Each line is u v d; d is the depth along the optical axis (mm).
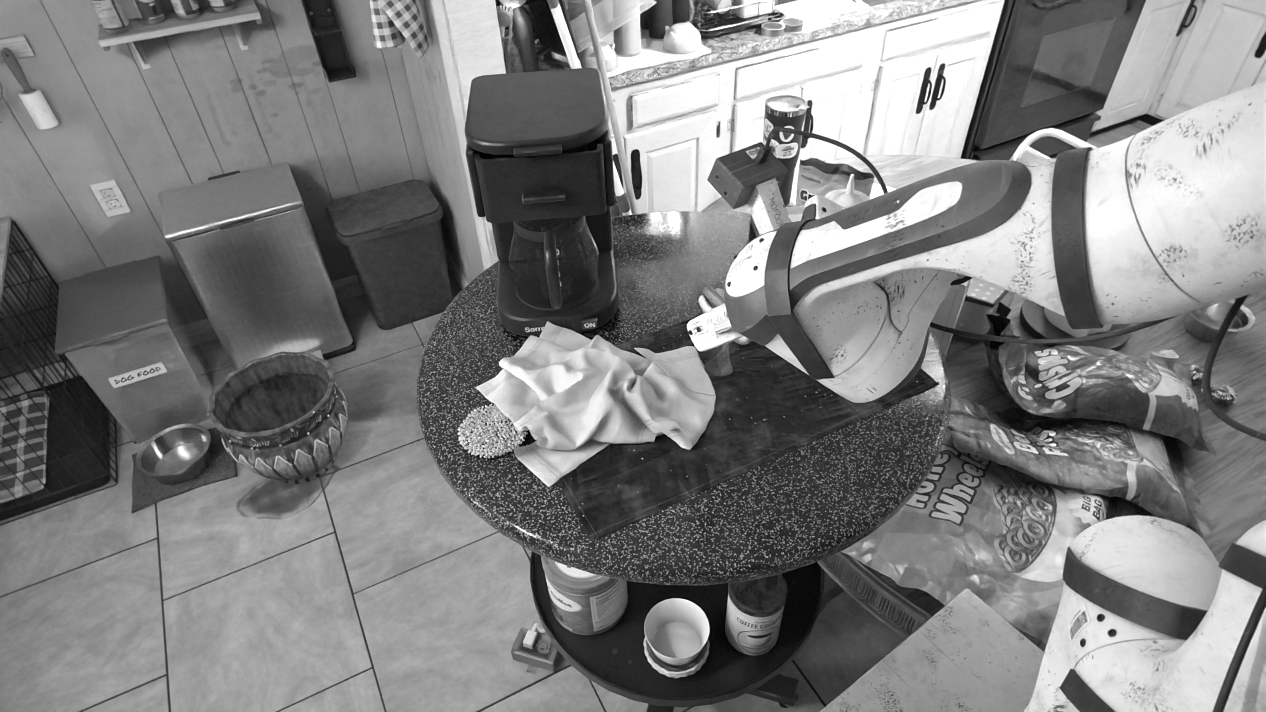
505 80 1096
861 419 1018
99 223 2476
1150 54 3530
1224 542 1211
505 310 1152
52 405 2630
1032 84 3171
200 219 2314
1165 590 522
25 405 2607
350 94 2601
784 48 2576
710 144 2645
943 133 3183
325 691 1863
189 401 2483
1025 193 463
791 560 872
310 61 2483
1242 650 418
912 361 632
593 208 1024
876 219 533
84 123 2296
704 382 1077
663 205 2709
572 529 905
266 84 2463
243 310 2509
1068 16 3027
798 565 882
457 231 2787
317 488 2333
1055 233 448
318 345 2717
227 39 2339
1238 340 1558
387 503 2281
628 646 1392
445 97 2233
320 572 2113
